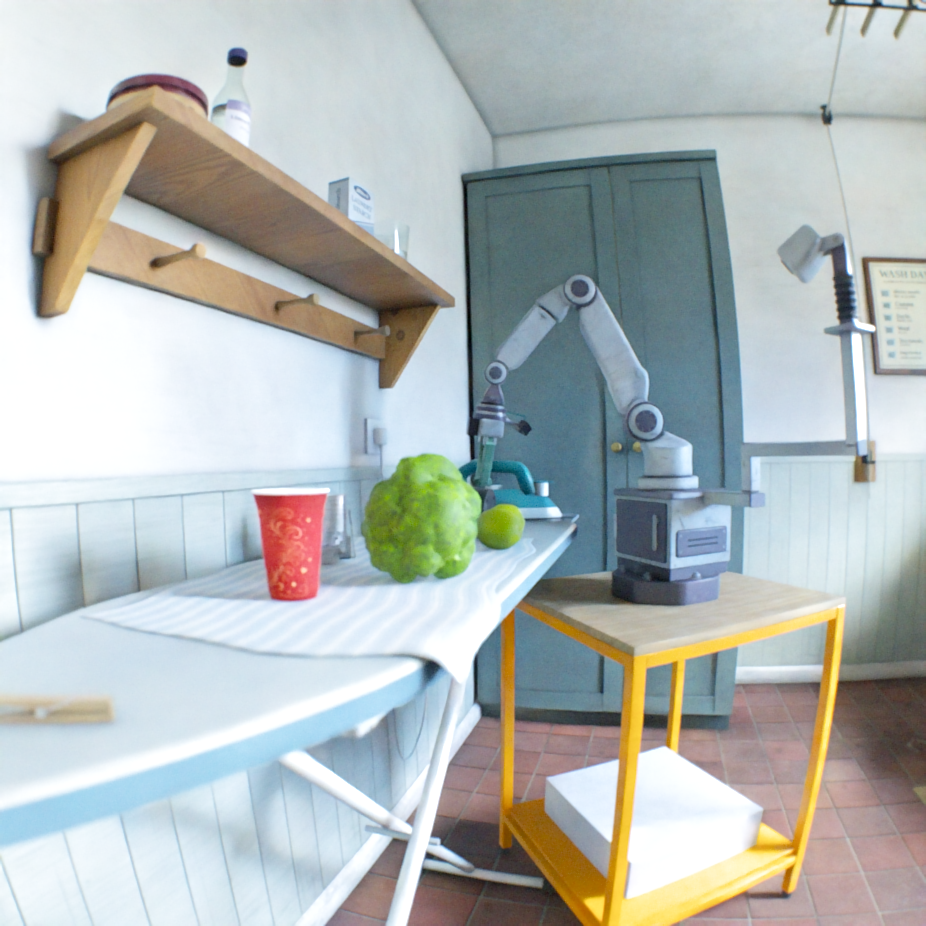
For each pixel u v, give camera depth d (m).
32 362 0.574
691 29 1.735
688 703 1.927
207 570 0.860
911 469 2.089
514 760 1.861
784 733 1.817
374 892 1.183
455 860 1.107
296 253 1.002
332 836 1.152
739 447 1.867
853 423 0.716
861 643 2.165
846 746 1.634
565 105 2.367
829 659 0.994
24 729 0.248
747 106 2.203
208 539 0.865
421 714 1.676
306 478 1.128
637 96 2.245
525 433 1.250
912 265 2.048
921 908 0.824
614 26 1.778
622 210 1.974
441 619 0.501
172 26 0.719
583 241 2.033
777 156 2.241
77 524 0.634
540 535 1.045
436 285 1.307
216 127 0.594
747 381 2.342
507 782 1.331
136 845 0.652
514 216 2.114
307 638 0.447
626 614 1.023
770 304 2.294
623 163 1.962
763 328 2.310
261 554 0.996
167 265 0.755
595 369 2.034
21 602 0.547
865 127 2.079
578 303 1.162
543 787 1.670
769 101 2.130
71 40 0.554
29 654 0.363
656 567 1.100
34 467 0.580
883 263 2.097
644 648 0.843
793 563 2.279
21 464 0.563
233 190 0.725
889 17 1.398
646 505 1.120
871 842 1.107
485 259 2.147
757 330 2.319
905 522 2.100
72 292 0.577
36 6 0.490
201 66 0.797
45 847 0.517
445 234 1.974
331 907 1.093
